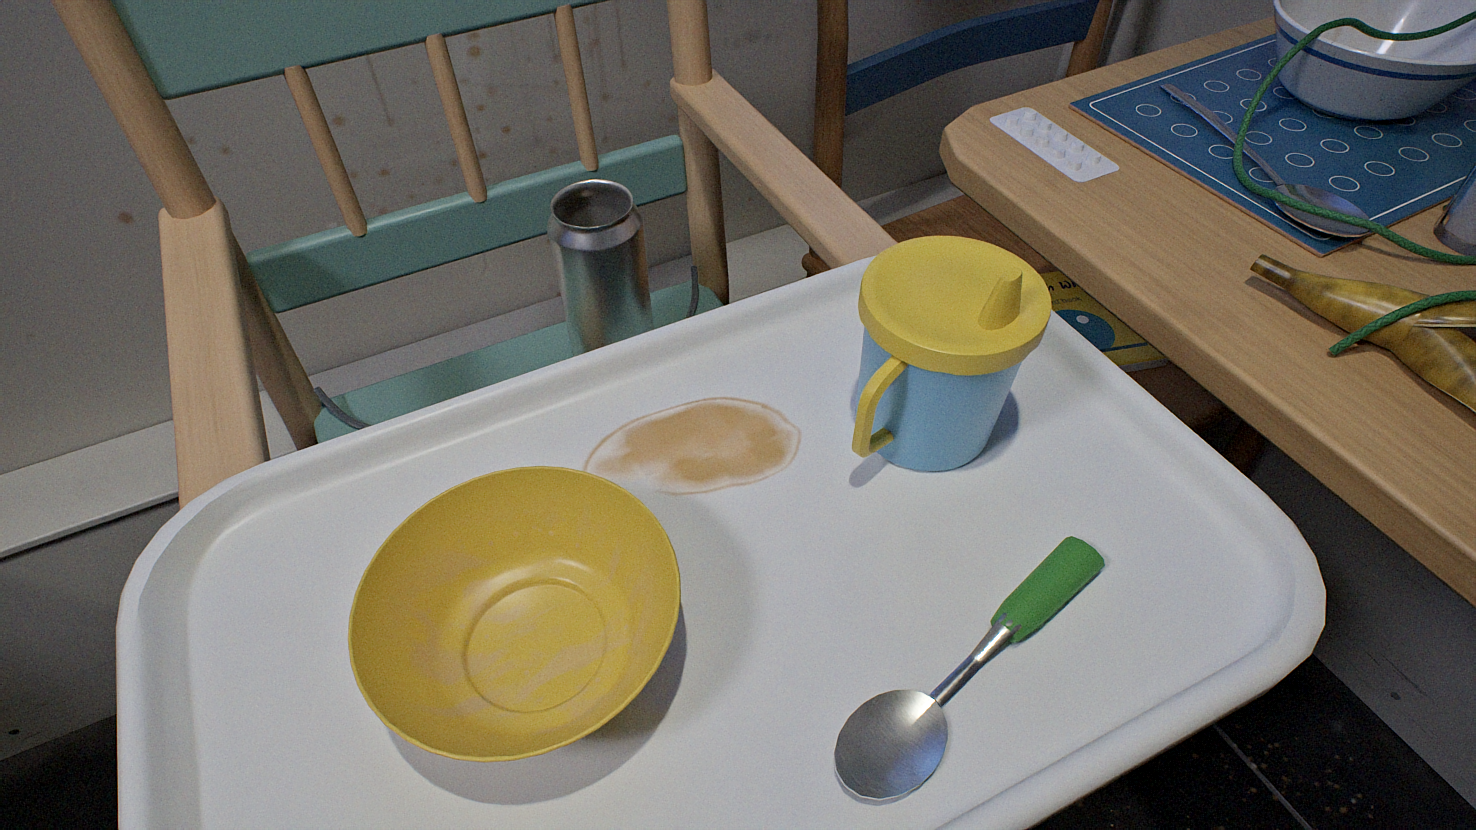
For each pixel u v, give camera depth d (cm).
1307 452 41.5
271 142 80.4
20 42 66.9
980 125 59.9
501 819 28.5
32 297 80.6
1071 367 41.1
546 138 92.7
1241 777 101.4
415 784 29.3
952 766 29.2
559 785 29.2
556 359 70.8
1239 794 100.2
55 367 86.2
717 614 33.3
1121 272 48.9
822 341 43.5
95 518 87.3
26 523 87.0
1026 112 59.8
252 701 31.5
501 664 31.9
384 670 28.8
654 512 36.7
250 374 45.1
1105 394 39.7
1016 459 38.0
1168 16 110.1
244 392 43.5
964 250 35.3
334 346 99.2
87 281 81.8
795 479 37.6
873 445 35.6
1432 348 41.4
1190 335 45.5
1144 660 31.6
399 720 27.0
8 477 91.1
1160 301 47.1
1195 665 31.4
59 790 104.2
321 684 31.9
